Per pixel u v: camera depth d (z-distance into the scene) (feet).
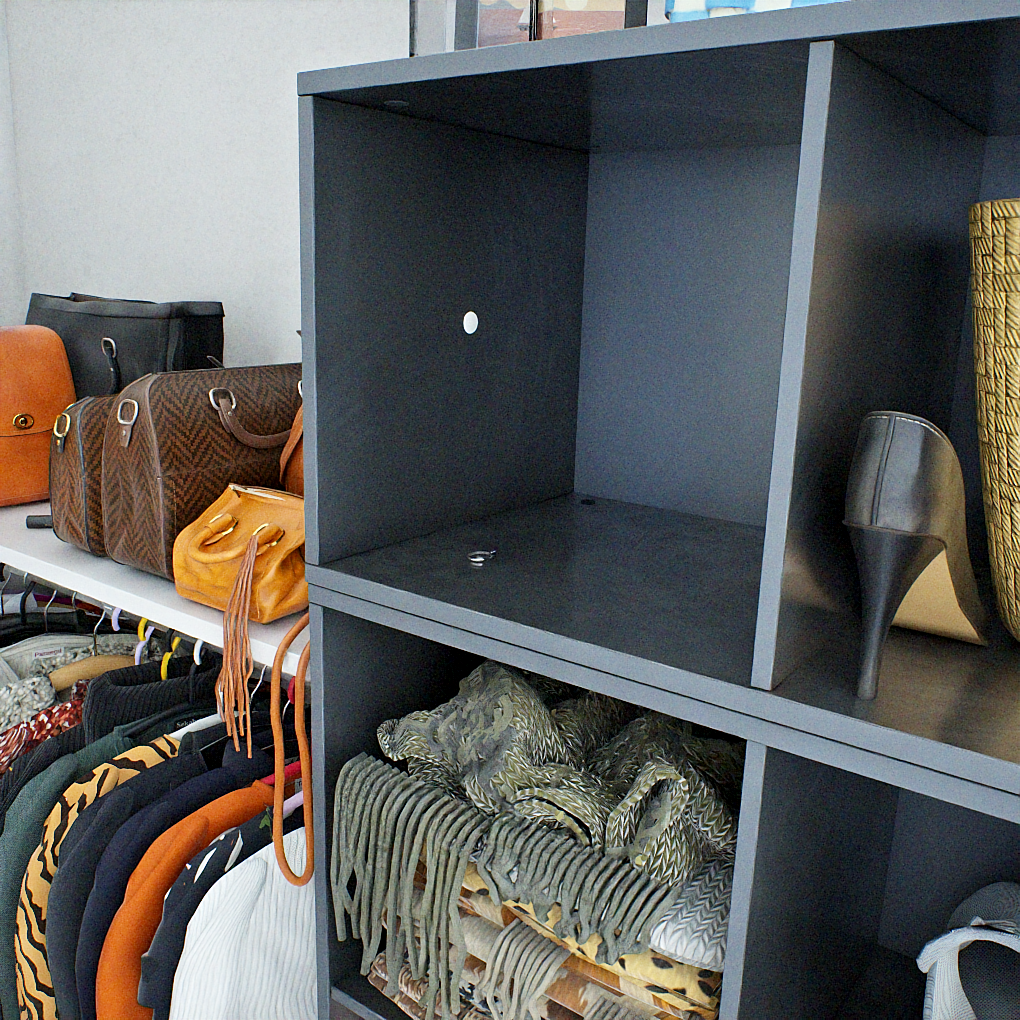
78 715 3.899
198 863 3.111
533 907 2.066
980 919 1.976
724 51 1.566
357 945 2.686
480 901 2.351
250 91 4.256
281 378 3.489
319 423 2.260
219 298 4.613
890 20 1.394
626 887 1.969
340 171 2.185
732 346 2.801
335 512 2.348
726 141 2.592
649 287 2.924
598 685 1.913
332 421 2.292
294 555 2.900
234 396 3.297
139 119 4.746
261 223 4.355
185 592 2.991
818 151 1.497
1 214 5.457
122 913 3.166
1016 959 2.232
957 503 1.669
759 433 2.798
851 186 1.616
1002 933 1.887
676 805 2.000
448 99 2.096
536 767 2.252
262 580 2.773
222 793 3.427
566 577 2.308
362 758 2.444
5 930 3.594
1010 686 1.754
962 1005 2.021
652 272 2.910
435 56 1.876
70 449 3.317
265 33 4.143
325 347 2.236
